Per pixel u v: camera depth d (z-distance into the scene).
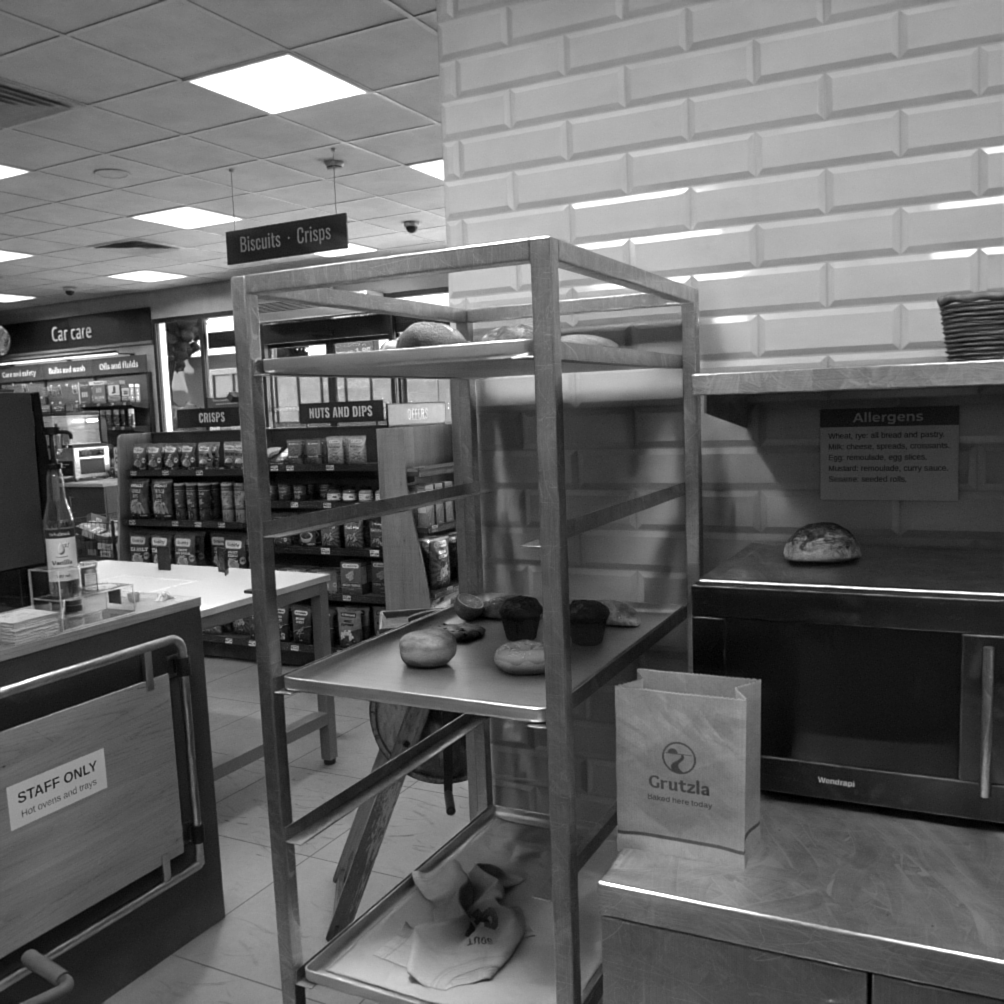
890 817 1.165
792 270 1.531
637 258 1.645
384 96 4.373
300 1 3.323
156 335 10.667
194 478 5.932
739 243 1.564
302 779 3.663
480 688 1.243
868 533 1.526
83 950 2.228
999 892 0.977
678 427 1.647
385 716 2.498
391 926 1.450
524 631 1.471
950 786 1.124
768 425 1.577
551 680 1.076
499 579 1.844
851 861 1.059
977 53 1.378
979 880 1.003
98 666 2.216
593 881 1.565
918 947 0.890
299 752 3.959
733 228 1.568
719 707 1.048
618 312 1.672
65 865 2.144
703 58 1.555
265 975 2.375
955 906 0.955
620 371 1.684
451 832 3.155
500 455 1.812
